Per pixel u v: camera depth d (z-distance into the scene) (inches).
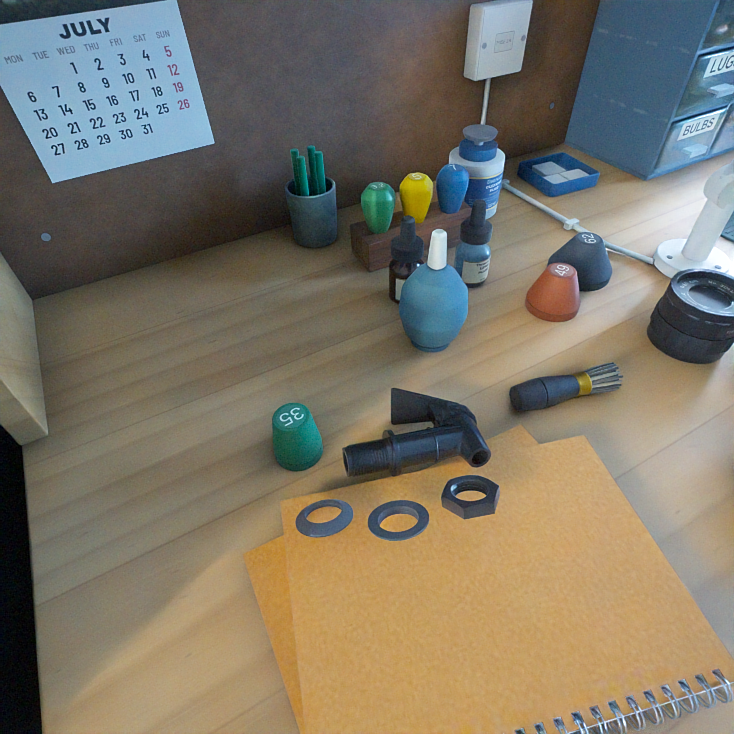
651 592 10.34
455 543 11.20
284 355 16.80
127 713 9.76
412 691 9.22
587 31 24.54
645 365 16.01
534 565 10.80
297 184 20.34
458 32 21.21
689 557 11.62
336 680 9.38
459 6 20.52
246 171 20.39
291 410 13.04
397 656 9.64
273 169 20.91
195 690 10.00
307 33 18.29
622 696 9.08
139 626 10.88
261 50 17.89
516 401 14.49
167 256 20.97
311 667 9.54
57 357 17.04
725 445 13.78
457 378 15.84
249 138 19.62
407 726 8.85
